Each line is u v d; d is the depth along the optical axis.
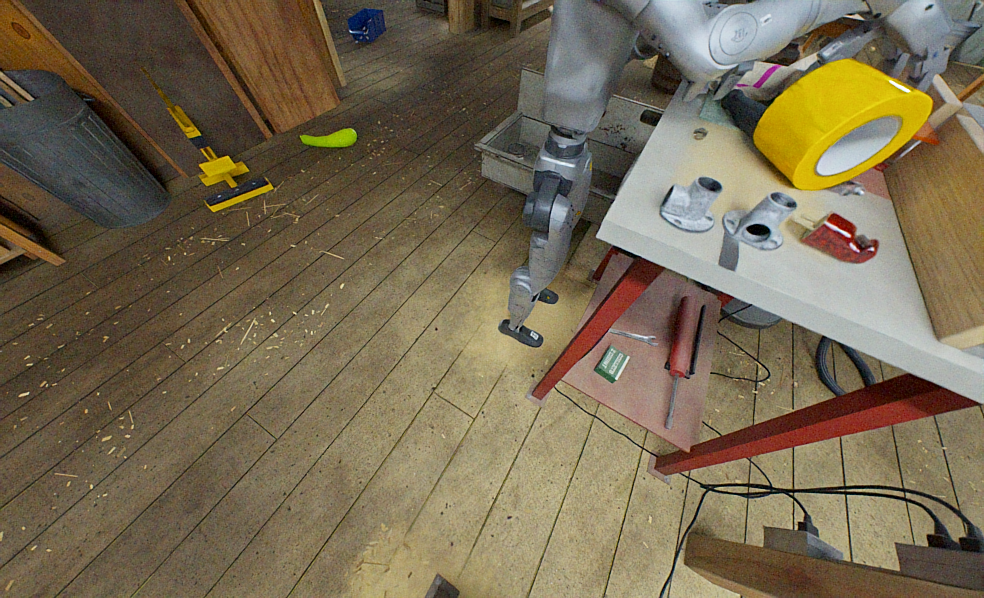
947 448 1.118
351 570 0.834
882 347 0.313
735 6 0.364
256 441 0.996
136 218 1.477
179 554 0.832
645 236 0.364
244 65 1.743
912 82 0.430
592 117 0.568
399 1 3.912
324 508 0.907
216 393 1.073
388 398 1.099
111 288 1.287
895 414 0.440
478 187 1.826
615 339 1.052
